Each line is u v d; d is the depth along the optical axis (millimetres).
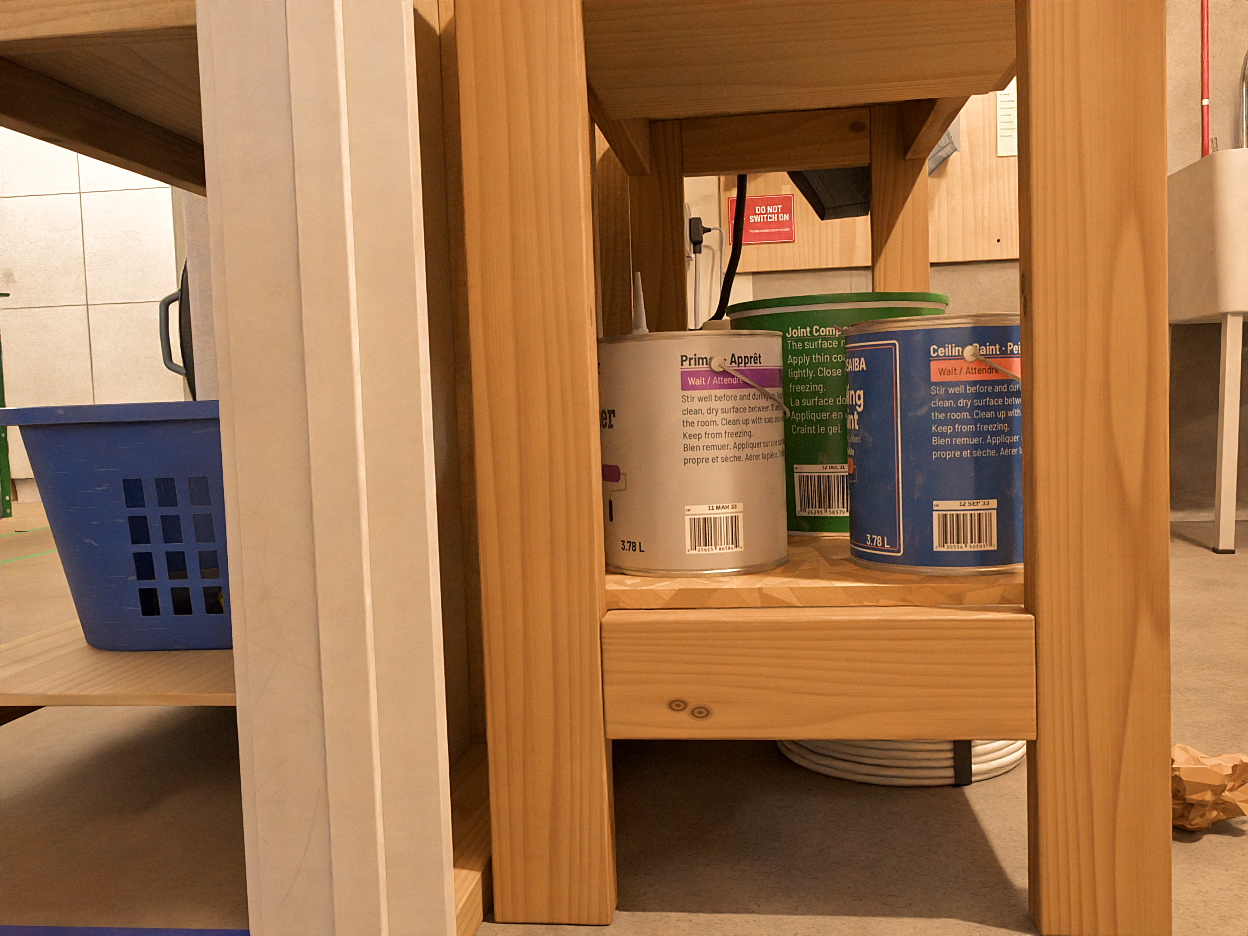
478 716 1121
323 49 635
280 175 654
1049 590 751
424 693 663
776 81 1176
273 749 678
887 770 1063
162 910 855
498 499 794
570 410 783
